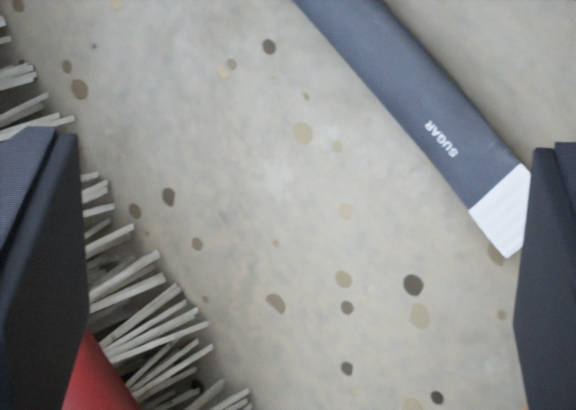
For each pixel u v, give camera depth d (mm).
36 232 105
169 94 218
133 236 232
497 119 185
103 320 232
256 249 217
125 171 229
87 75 227
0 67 239
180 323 225
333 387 217
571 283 100
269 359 223
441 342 202
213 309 227
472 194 185
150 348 218
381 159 198
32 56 233
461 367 202
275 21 201
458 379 203
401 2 188
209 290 226
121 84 223
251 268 219
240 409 231
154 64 217
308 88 202
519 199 181
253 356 225
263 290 219
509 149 181
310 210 209
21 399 99
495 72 183
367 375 212
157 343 219
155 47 216
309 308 215
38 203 109
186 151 219
